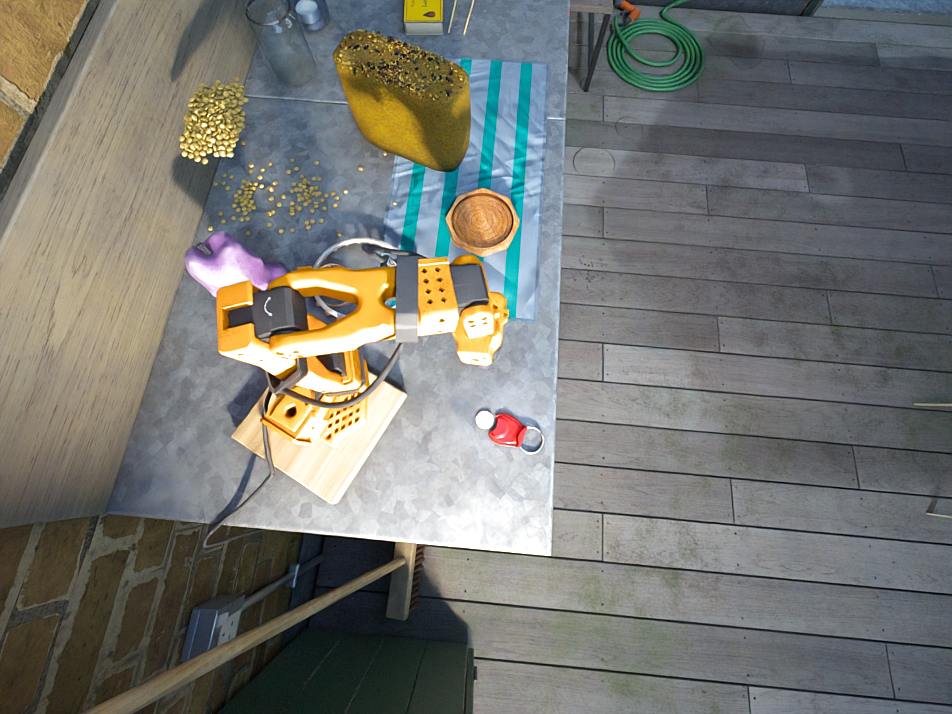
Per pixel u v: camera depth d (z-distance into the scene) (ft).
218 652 1.776
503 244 1.854
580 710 3.730
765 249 5.095
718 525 4.183
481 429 1.668
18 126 1.285
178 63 1.726
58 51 1.371
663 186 5.350
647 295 4.907
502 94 2.162
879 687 3.795
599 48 5.179
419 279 0.936
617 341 4.739
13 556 1.364
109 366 1.529
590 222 5.188
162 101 1.663
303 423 1.386
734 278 4.978
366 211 1.957
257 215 1.946
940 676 3.823
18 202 1.201
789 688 3.819
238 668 2.839
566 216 5.211
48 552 1.484
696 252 5.076
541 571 4.052
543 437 1.660
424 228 1.929
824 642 3.895
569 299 4.885
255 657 3.038
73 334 1.386
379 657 3.384
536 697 3.756
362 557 4.077
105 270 1.480
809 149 5.534
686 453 4.385
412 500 1.588
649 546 4.123
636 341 4.741
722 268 5.016
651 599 3.988
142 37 1.548
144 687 1.477
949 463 4.373
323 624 3.910
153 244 1.678
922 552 4.124
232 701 2.639
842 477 4.325
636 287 4.936
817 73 5.920
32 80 1.303
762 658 3.855
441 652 3.570
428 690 2.967
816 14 6.266
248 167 2.024
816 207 5.274
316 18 2.266
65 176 1.317
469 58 2.233
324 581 4.014
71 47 1.414
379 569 3.268
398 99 1.674
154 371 1.727
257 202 1.967
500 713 3.719
